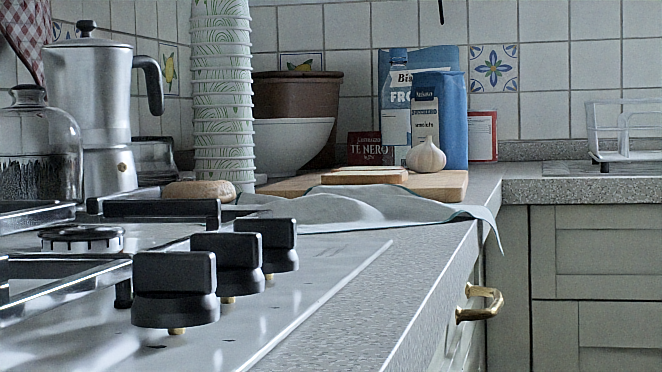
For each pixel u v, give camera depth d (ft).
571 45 6.955
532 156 7.027
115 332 1.504
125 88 3.587
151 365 1.292
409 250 2.476
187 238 1.991
